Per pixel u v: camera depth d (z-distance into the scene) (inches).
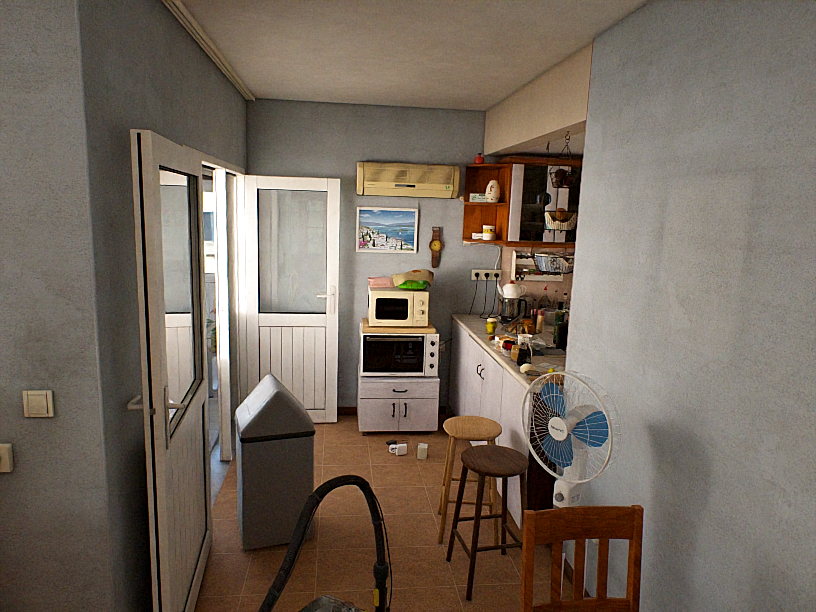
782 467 58.51
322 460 159.22
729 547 66.19
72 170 64.46
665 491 79.13
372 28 102.24
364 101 172.75
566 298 192.12
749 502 63.10
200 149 117.19
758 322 62.11
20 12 61.14
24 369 67.70
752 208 63.24
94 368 68.60
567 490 84.03
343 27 102.23
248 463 112.74
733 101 66.51
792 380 57.38
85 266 66.43
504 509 114.91
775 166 59.99
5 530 70.85
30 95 62.65
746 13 64.58
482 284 191.89
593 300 102.11
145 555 86.28
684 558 74.64
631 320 88.86
